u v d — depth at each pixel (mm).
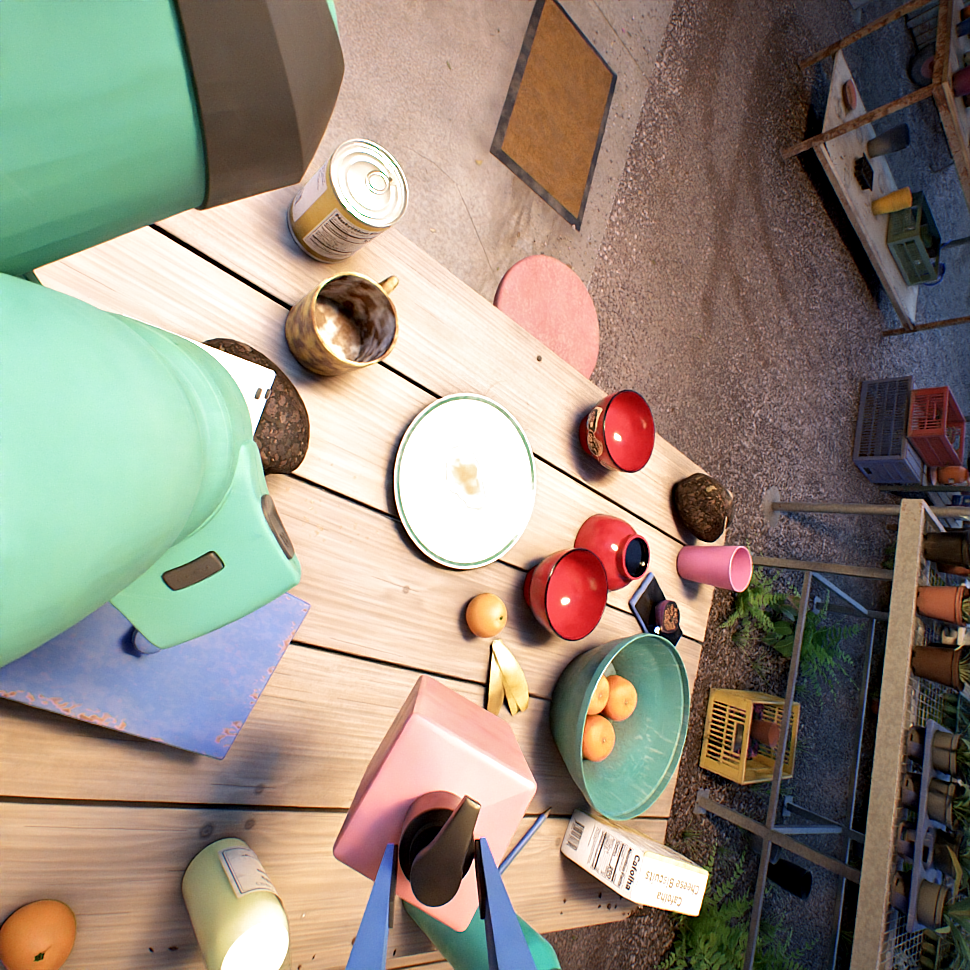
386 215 499
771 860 2579
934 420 3340
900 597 1721
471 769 278
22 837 407
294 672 541
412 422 612
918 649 1713
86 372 105
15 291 105
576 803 799
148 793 460
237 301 514
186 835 477
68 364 101
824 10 3491
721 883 2479
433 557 628
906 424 3489
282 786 531
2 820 400
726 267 2602
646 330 2176
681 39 2388
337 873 564
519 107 1736
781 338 2973
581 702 683
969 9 2654
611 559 775
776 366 2922
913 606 1689
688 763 2315
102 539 104
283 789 532
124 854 448
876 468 3653
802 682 3082
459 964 524
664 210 2276
